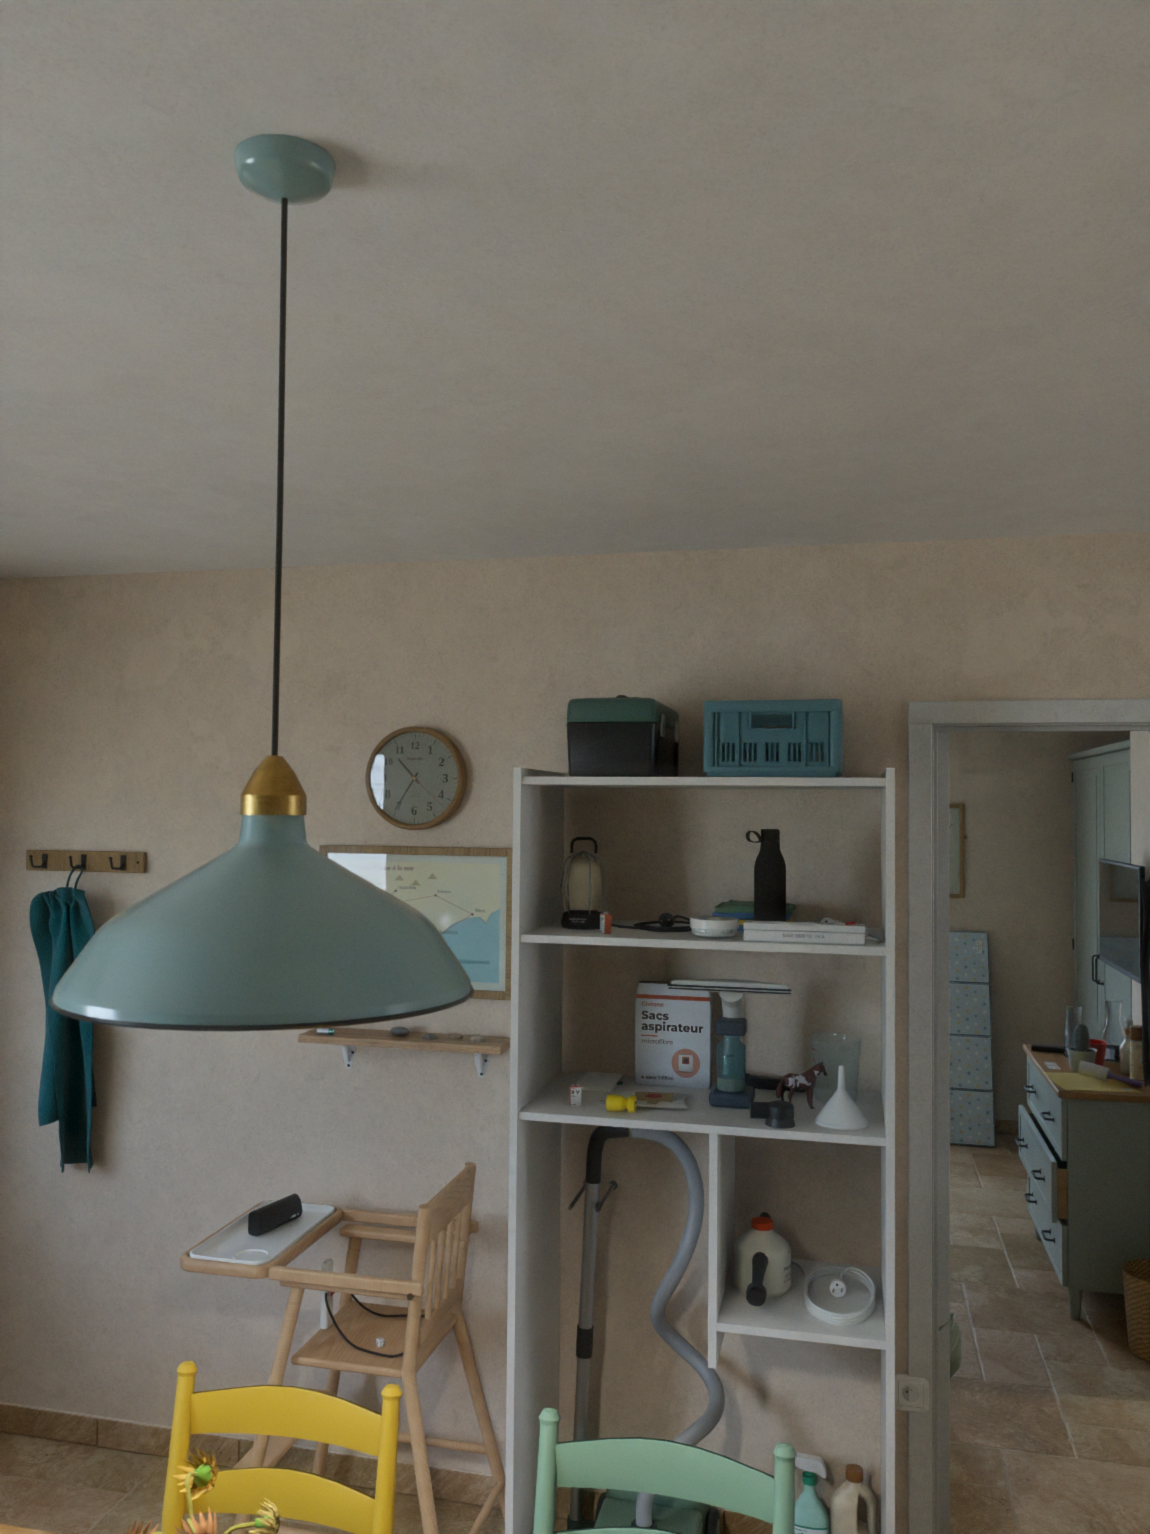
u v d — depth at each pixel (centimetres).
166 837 342.5
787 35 103.3
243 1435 330.3
